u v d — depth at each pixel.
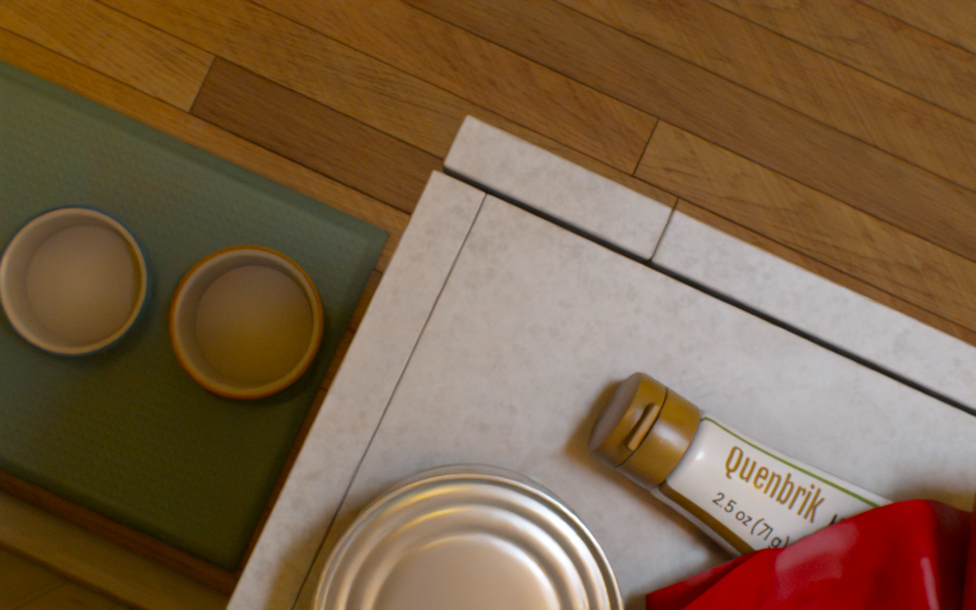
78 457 1.166
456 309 0.400
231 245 1.179
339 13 1.196
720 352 0.399
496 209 0.401
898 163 1.191
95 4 1.194
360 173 1.187
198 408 1.170
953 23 1.199
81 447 1.166
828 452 0.398
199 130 1.188
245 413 1.169
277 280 1.167
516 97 1.193
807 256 1.190
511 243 0.401
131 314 1.166
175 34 1.193
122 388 1.171
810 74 1.195
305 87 1.191
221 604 1.122
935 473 0.398
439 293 0.401
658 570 0.395
